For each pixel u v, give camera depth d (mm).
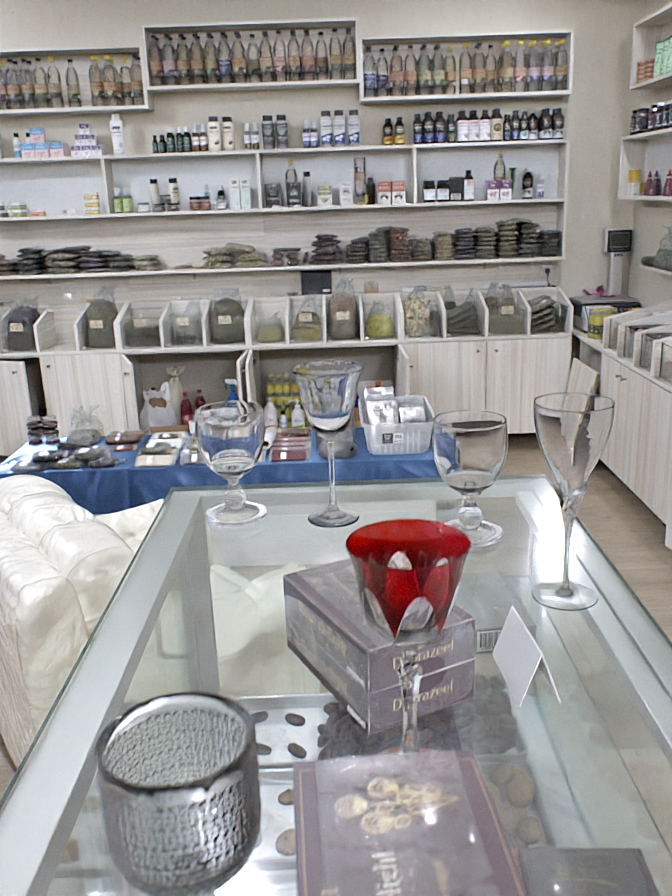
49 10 5141
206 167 5411
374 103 5309
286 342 5303
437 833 438
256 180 5438
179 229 5512
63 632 1999
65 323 5600
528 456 5371
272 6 5150
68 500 2371
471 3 5158
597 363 5328
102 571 2042
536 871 731
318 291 5596
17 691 2098
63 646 2005
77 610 2017
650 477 4128
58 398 5391
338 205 5490
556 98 5322
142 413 5524
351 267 5596
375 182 5450
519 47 5226
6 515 2409
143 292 5628
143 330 5472
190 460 3807
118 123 5164
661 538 4070
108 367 5336
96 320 5337
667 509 3926
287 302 5472
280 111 5325
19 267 5407
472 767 487
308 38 5197
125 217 5485
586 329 5275
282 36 5192
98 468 3794
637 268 5482
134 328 5555
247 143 5203
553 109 5261
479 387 5403
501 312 5293
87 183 5430
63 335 5624
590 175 5461
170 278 5603
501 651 812
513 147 5397
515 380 5393
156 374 5801
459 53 5232
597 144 5406
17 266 5486
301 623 809
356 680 718
